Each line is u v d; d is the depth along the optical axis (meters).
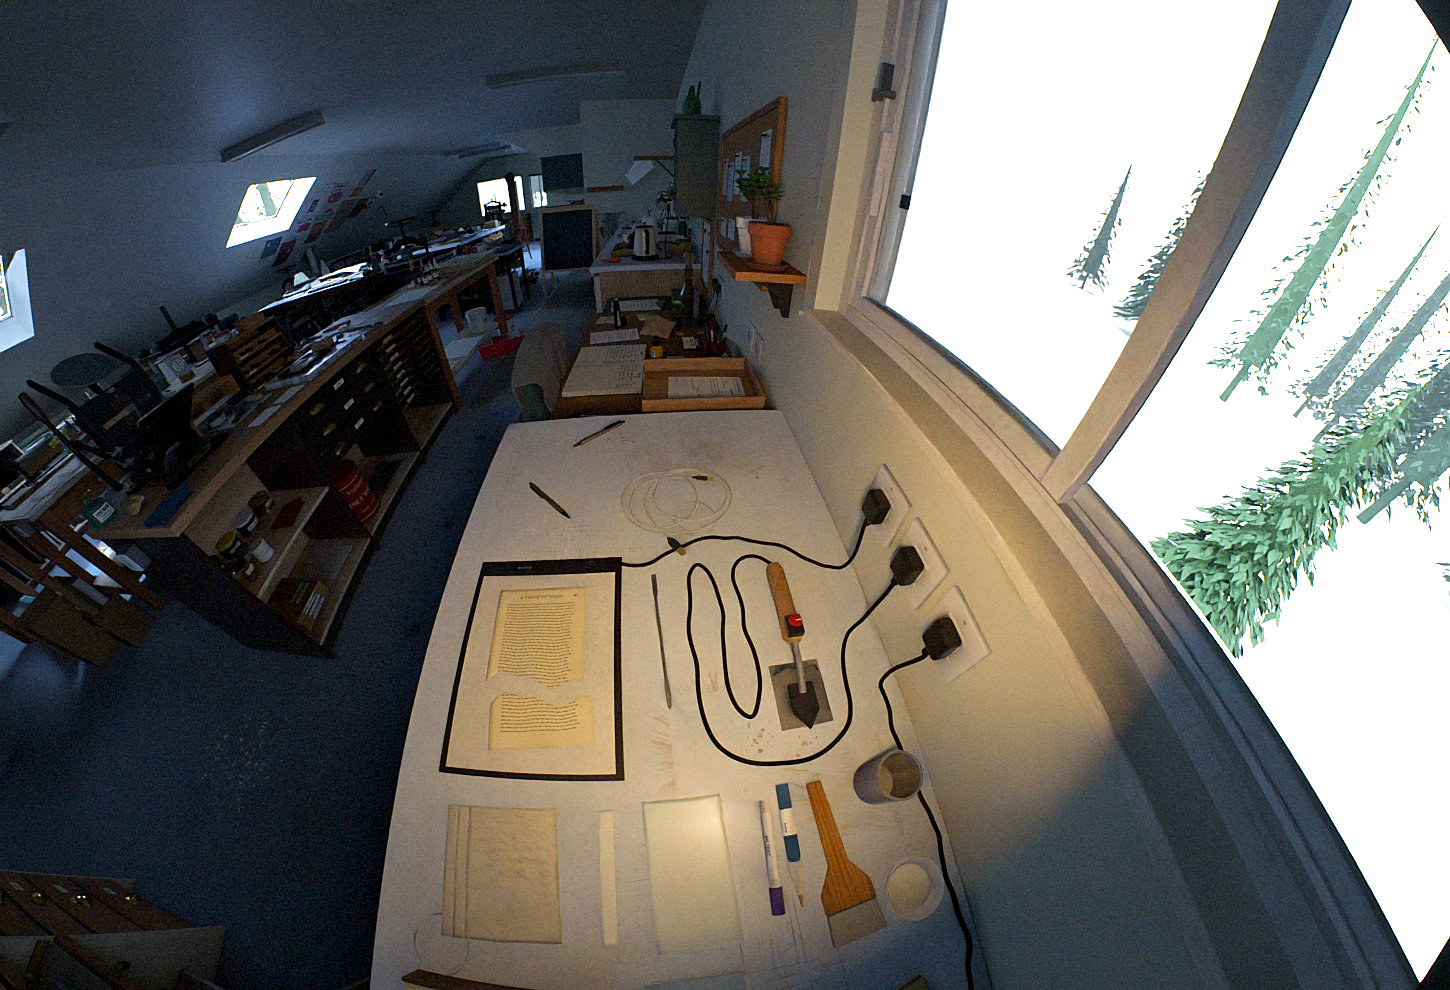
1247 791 0.086
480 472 2.030
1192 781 0.117
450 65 1.630
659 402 0.956
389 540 1.633
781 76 0.611
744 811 0.352
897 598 0.479
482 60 1.687
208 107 0.817
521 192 8.194
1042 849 0.194
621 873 0.296
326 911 0.539
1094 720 0.171
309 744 0.892
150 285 1.626
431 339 2.066
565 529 0.640
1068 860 0.168
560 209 3.890
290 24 0.616
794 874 0.291
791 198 0.702
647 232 2.011
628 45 1.815
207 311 2.715
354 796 0.819
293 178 2.562
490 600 0.524
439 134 3.602
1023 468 0.313
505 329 3.353
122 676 0.752
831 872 0.293
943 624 0.348
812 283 0.673
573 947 0.234
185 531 0.770
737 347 1.392
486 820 0.316
